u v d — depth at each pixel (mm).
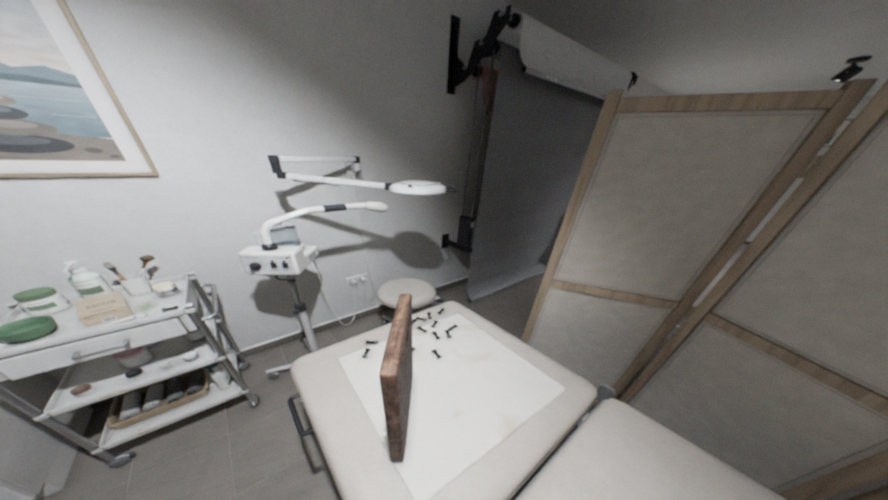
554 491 526
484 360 853
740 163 624
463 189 1994
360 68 1225
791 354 625
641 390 1026
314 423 650
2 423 852
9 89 742
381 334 960
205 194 1113
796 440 632
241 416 1232
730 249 709
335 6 1070
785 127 570
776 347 649
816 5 1409
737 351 730
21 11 700
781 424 655
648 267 820
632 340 970
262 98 1074
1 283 906
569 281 943
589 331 1019
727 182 650
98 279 929
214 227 1188
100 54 806
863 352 534
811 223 589
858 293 535
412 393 727
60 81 783
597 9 1520
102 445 964
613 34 1814
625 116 658
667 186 699
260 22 970
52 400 850
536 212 2312
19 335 721
